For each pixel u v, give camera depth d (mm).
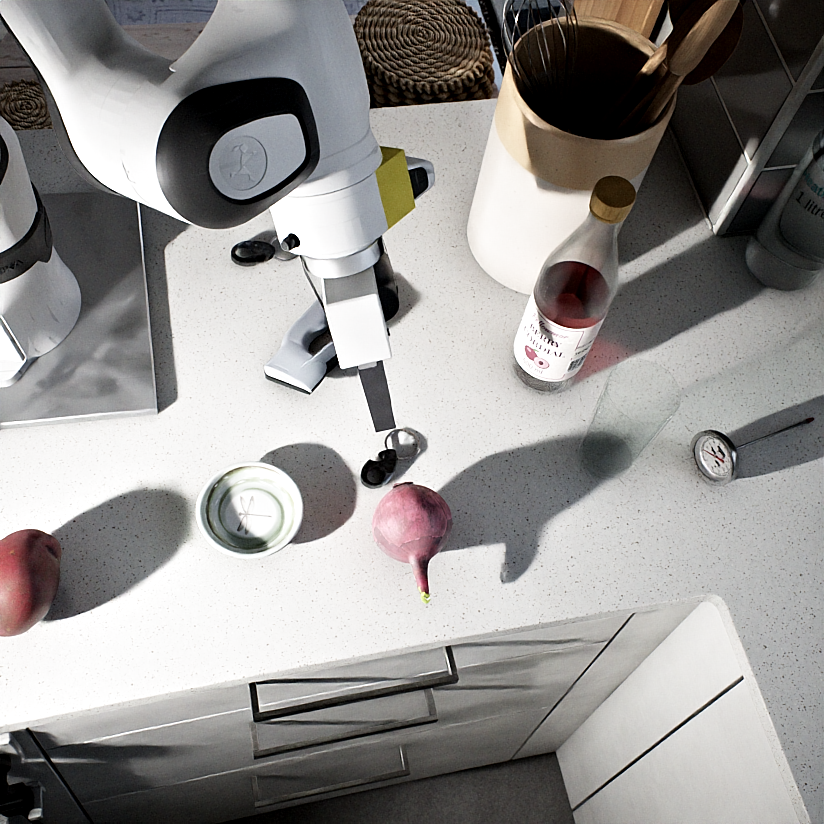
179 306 1128
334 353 1096
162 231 1170
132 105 700
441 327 1153
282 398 1089
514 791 1803
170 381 1084
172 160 677
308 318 1114
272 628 975
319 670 1056
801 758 976
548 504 1066
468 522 1047
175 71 696
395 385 1112
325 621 984
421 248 1200
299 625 979
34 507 1006
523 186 1056
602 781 1506
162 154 676
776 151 1143
